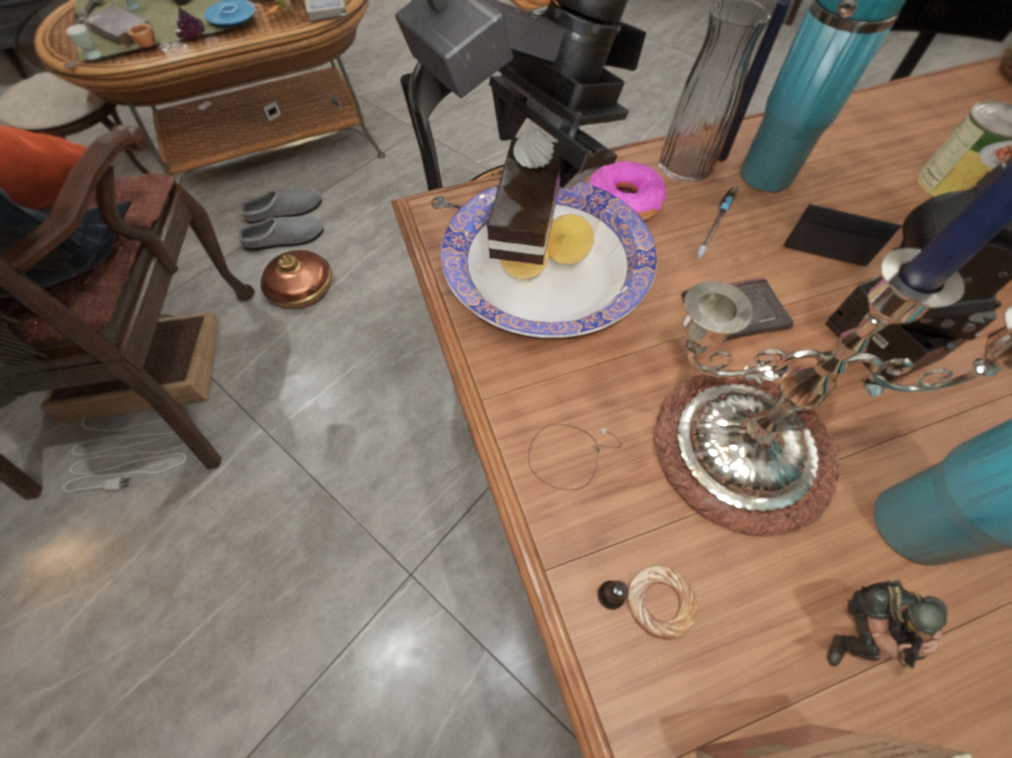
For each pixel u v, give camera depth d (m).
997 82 0.852
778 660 0.424
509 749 1.005
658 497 0.495
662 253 0.659
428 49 0.323
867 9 0.513
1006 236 0.410
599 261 0.634
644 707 0.408
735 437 0.484
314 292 1.546
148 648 1.099
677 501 0.493
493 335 0.595
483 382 0.562
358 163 1.921
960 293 0.285
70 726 1.029
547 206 0.438
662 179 0.733
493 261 0.637
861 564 0.463
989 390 0.554
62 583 1.167
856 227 0.606
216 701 1.049
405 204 0.709
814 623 0.438
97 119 1.647
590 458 0.516
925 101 0.826
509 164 0.465
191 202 1.272
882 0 0.505
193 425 1.218
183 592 1.156
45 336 0.989
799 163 0.676
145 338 1.073
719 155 0.744
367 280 1.626
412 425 1.365
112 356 0.982
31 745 1.013
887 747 0.300
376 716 1.034
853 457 0.515
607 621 0.440
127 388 1.318
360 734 1.019
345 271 1.646
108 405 1.333
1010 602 0.448
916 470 0.508
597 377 0.565
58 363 0.967
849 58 0.552
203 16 1.476
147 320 1.084
